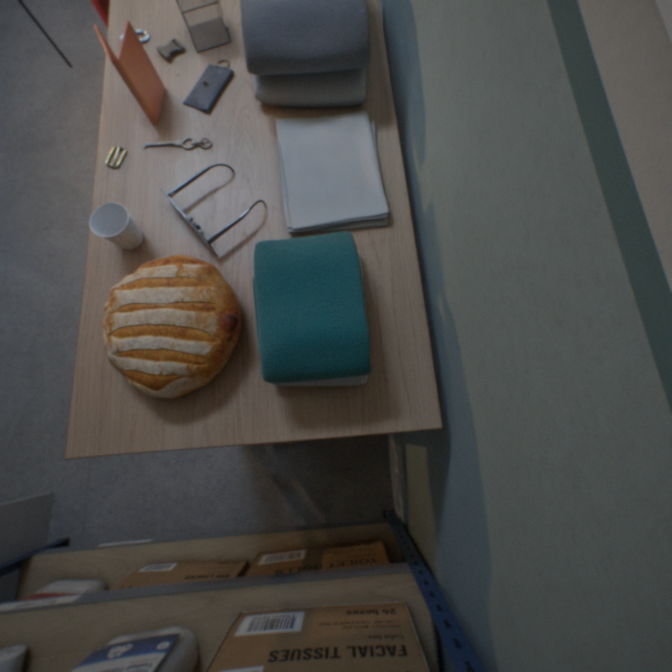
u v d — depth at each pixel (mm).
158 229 660
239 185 683
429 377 587
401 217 663
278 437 565
